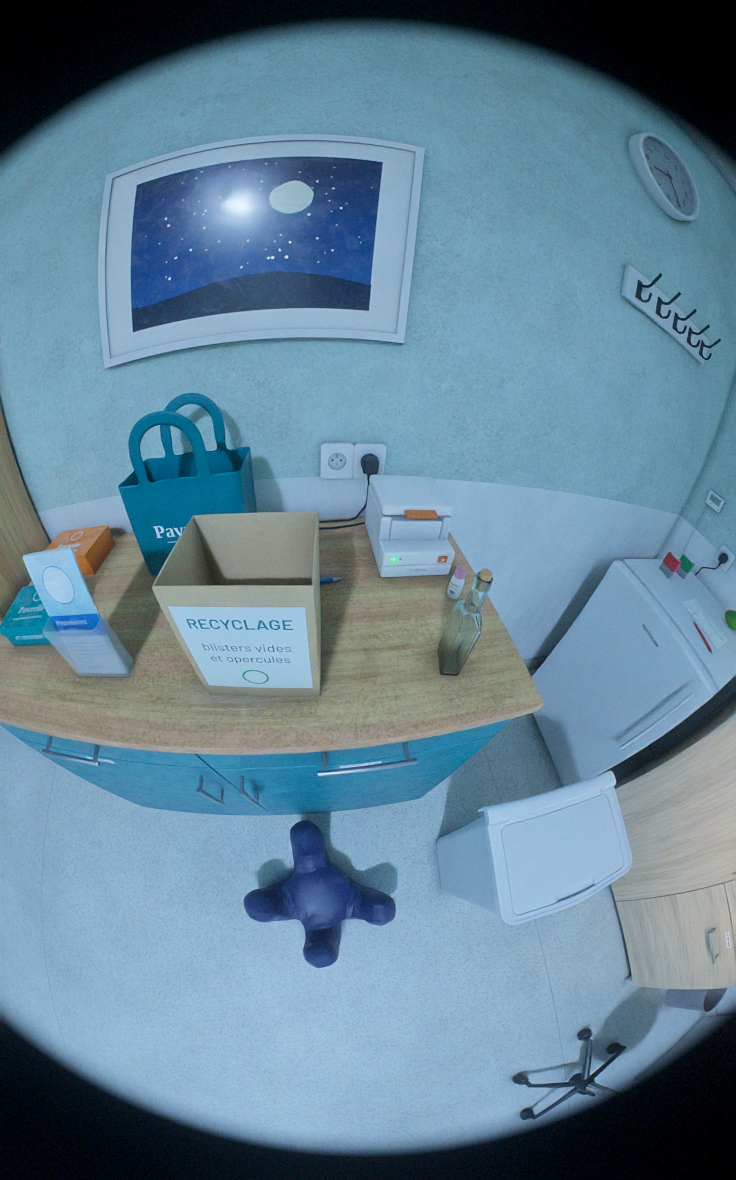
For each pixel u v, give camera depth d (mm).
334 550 646
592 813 526
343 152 191
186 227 252
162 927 525
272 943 585
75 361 359
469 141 161
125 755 401
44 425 416
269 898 616
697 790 446
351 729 378
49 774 802
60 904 403
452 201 282
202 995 351
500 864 468
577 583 1103
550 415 628
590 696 941
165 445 492
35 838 559
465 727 400
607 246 297
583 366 535
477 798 1044
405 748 448
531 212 278
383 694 419
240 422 559
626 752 732
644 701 697
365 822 970
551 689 1169
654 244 241
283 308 414
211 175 181
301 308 420
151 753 393
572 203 235
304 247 336
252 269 349
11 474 418
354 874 818
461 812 1003
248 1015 328
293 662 348
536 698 421
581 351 508
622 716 779
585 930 539
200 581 376
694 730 807
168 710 361
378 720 390
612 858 425
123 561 573
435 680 440
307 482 680
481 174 225
